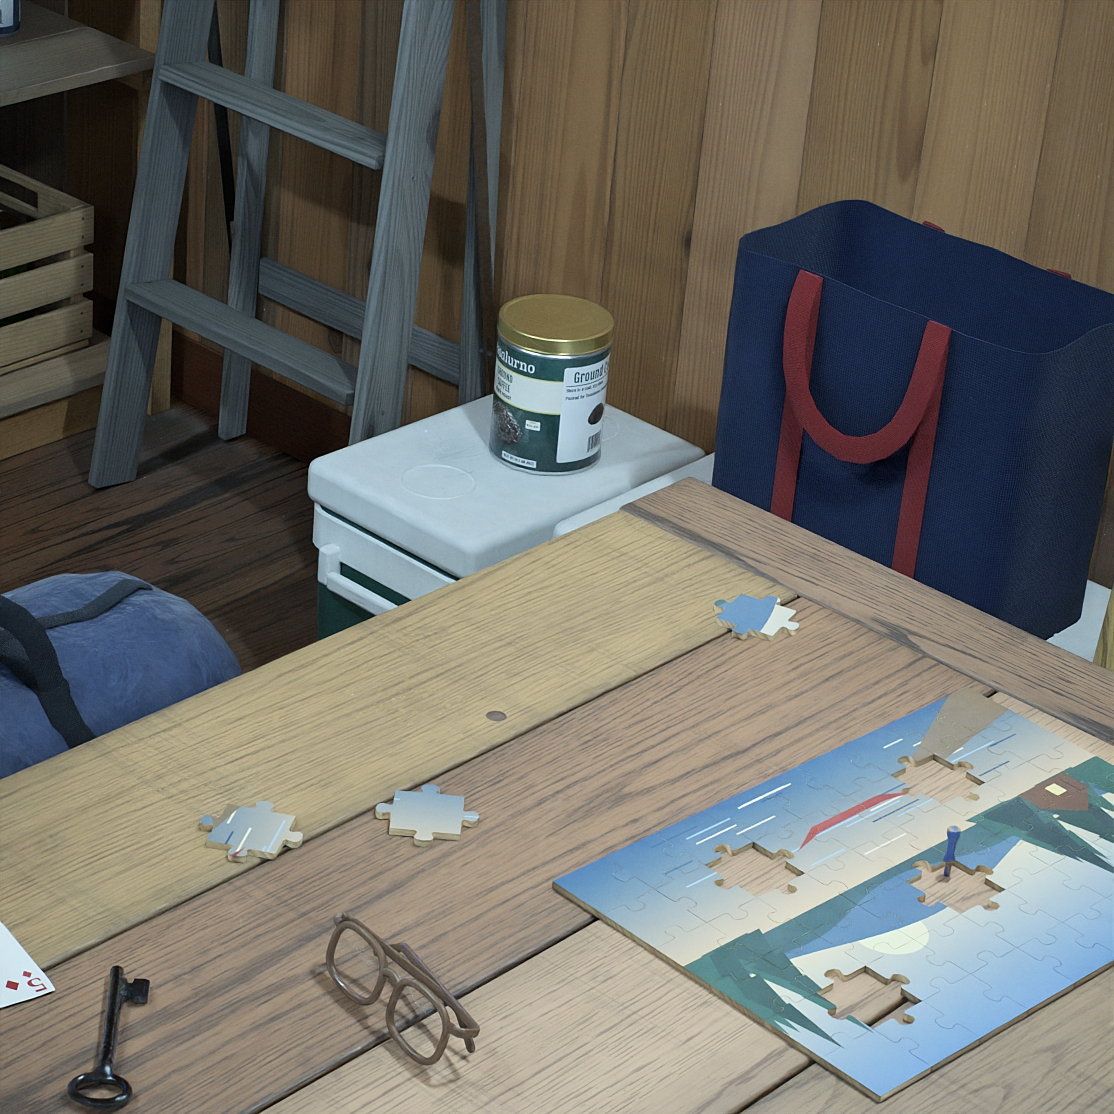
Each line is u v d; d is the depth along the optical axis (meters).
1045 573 3.010
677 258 3.602
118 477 4.055
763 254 3.074
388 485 3.388
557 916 1.934
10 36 4.029
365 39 3.845
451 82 3.766
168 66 3.796
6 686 2.272
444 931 1.910
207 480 4.102
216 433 4.229
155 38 4.013
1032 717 2.204
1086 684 2.253
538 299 3.460
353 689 2.159
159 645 2.361
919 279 3.132
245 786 2.036
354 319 3.991
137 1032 1.794
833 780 2.096
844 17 3.334
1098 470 3.013
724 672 2.225
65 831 1.971
